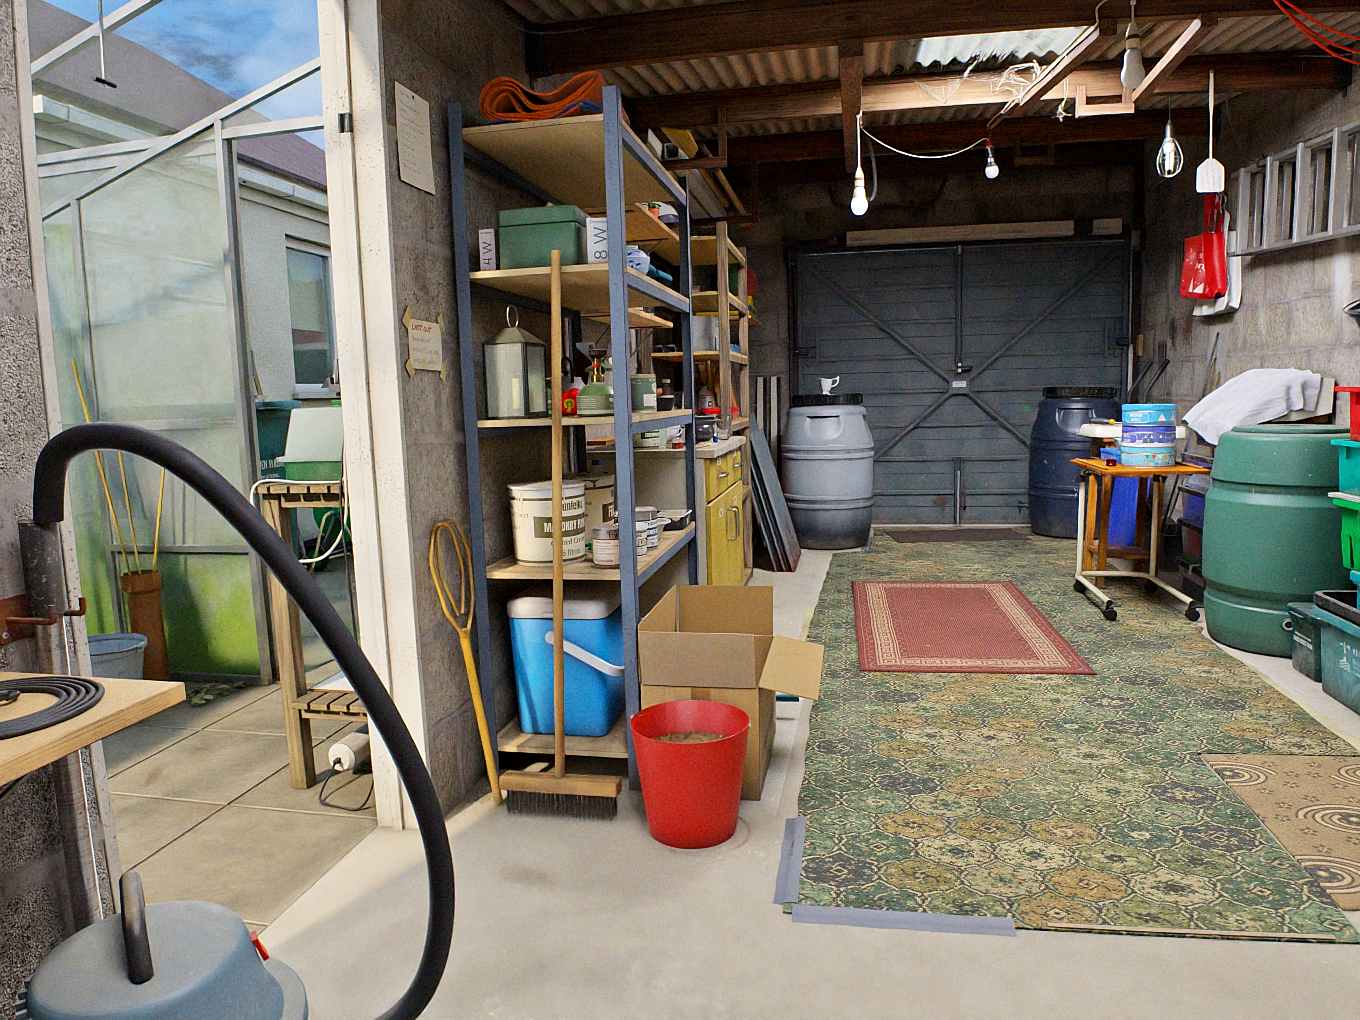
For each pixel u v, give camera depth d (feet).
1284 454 9.774
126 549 10.419
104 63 6.224
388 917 5.530
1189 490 12.871
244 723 9.048
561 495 6.791
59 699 2.810
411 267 6.418
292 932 5.370
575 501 7.512
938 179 19.703
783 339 20.872
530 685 7.641
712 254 14.036
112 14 7.242
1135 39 7.559
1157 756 7.498
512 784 6.822
